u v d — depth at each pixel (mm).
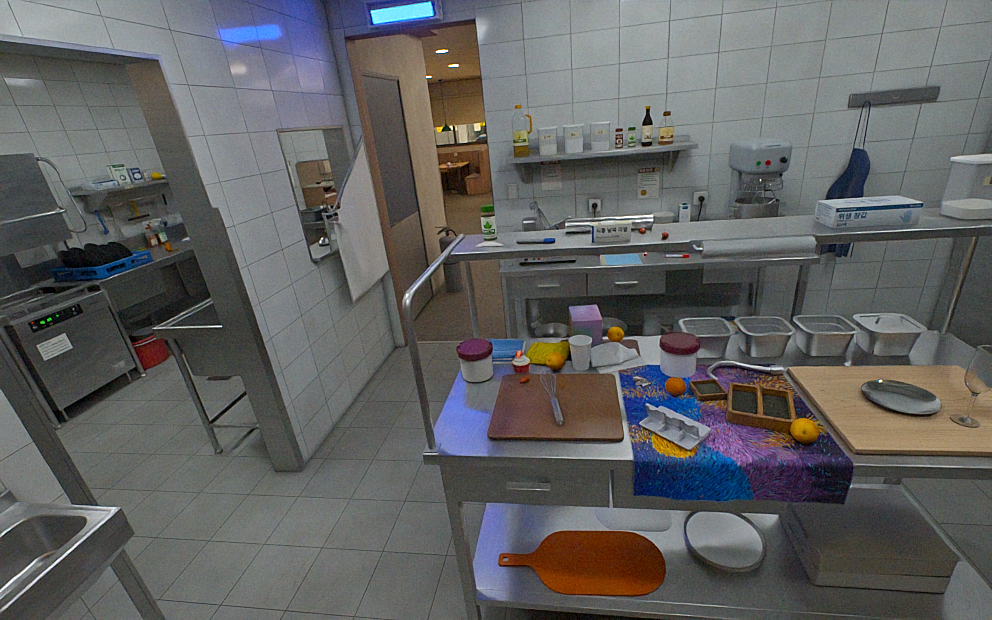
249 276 2285
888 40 2706
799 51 2788
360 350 3413
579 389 1548
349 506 2368
